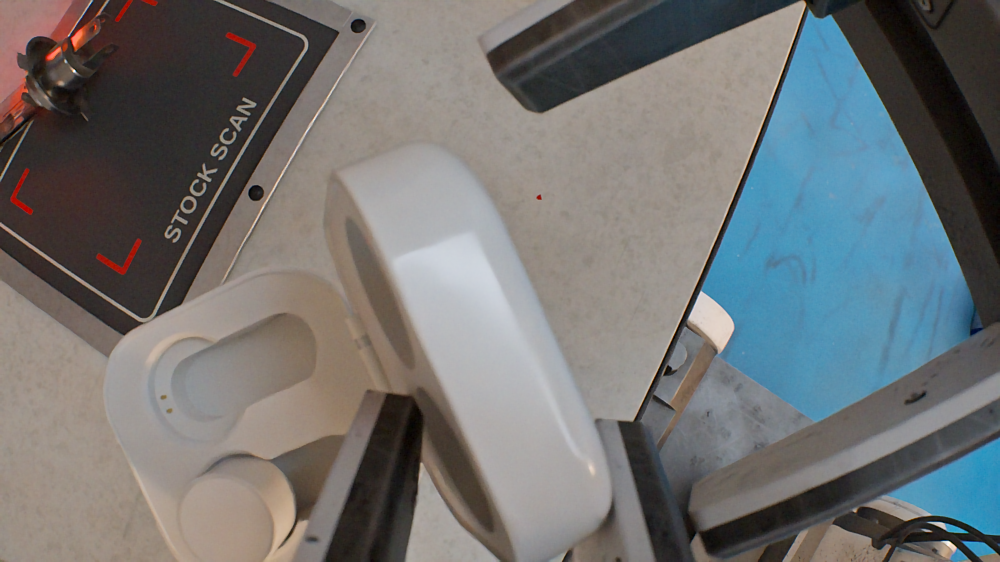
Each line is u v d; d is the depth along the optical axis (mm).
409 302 73
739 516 87
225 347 139
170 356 131
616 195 296
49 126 282
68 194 278
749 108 306
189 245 278
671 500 86
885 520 525
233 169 284
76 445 266
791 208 1252
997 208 93
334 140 292
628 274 291
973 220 97
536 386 76
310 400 127
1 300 272
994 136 78
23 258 272
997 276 95
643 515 80
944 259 1262
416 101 296
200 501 114
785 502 84
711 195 299
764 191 1253
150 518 264
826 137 1280
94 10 291
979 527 1186
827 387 1208
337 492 78
